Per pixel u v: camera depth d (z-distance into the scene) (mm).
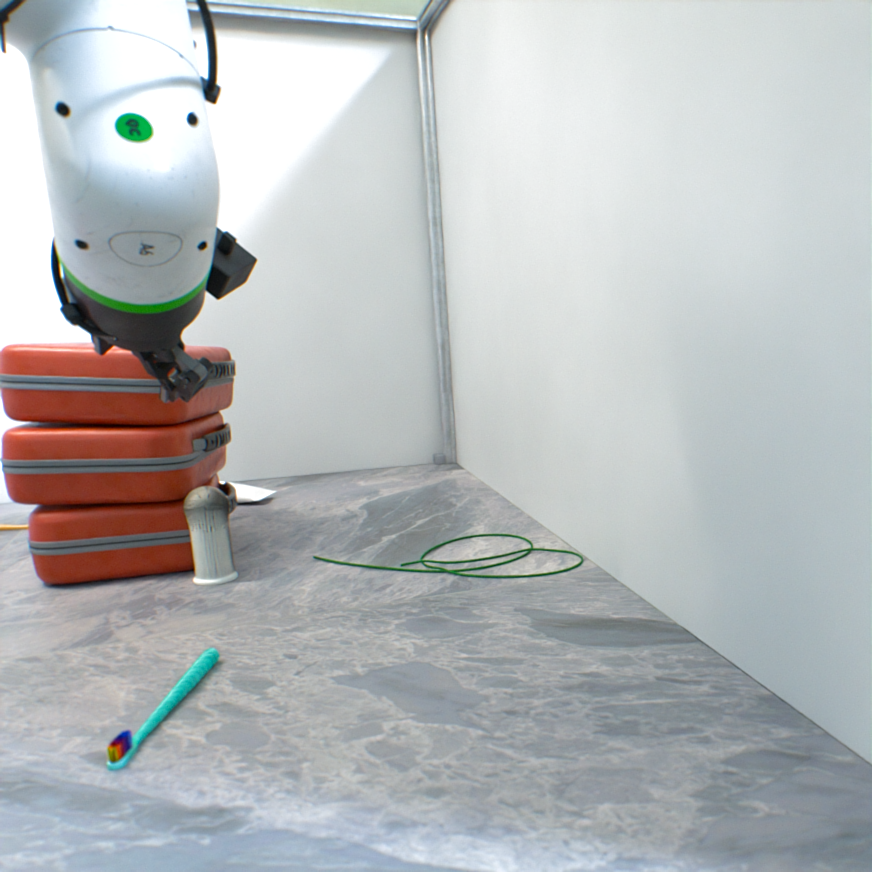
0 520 1223
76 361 880
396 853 453
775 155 551
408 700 628
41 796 516
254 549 1037
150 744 575
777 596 603
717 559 680
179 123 544
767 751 543
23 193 1266
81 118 517
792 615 588
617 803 492
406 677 667
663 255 712
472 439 1429
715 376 652
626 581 862
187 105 556
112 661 714
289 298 1425
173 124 539
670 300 709
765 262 574
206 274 645
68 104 520
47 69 529
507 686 646
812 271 528
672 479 740
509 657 699
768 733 566
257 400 1438
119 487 901
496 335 1222
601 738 565
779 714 591
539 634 746
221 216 1366
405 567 948
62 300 646
